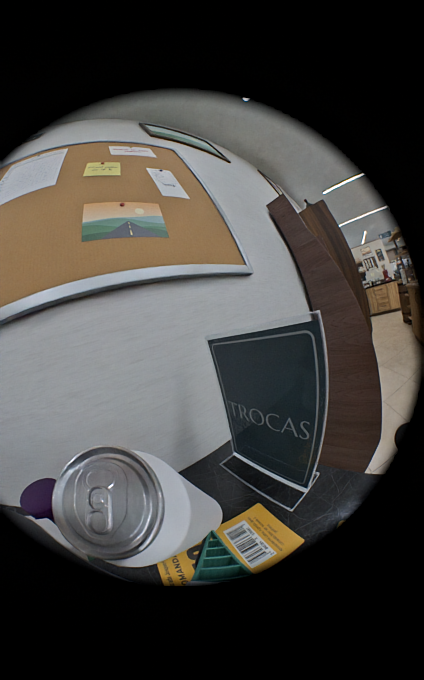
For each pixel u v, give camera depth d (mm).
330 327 445
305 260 464
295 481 98
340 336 407
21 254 138
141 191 238
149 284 237
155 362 227
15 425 120
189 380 246
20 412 129
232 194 415
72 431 162
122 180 221
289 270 484
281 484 113
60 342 173
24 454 114
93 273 190
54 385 162
